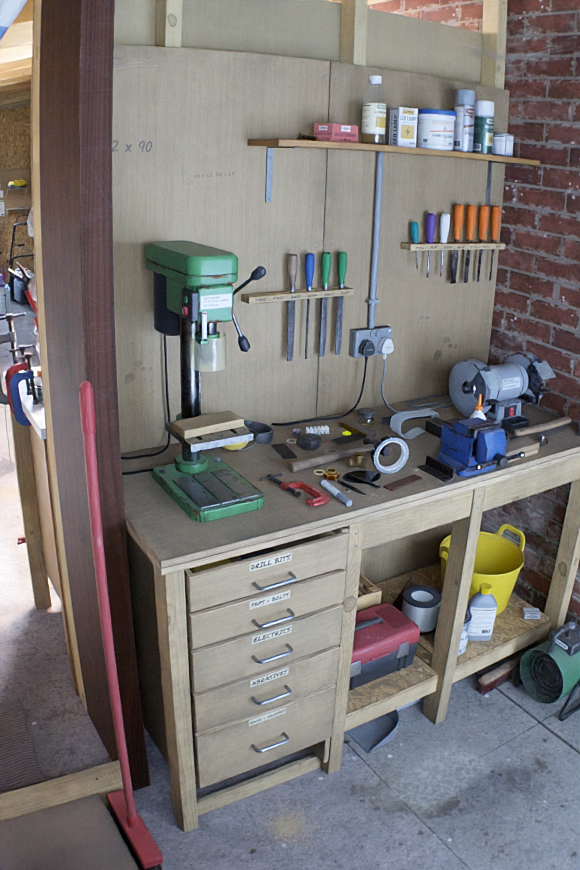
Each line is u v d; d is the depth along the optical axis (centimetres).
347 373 235.5
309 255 209.6
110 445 160.5
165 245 172.8
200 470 186.1
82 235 142.1
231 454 204.7
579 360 231.4
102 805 179.9
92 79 132.1
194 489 176.1
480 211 239.5
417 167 223.7
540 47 217.8
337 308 221.6
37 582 276.1
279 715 185.0
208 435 171.3
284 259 210.2
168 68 173.8
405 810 193.9
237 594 164.0
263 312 212.3
